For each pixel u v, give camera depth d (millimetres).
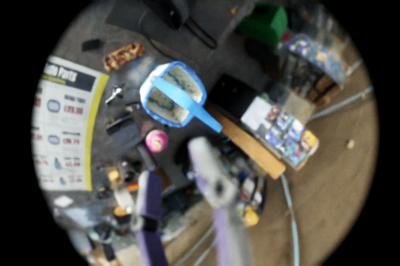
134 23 141
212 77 1885
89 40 89
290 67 1949
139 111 335
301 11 1225
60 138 129
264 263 614
